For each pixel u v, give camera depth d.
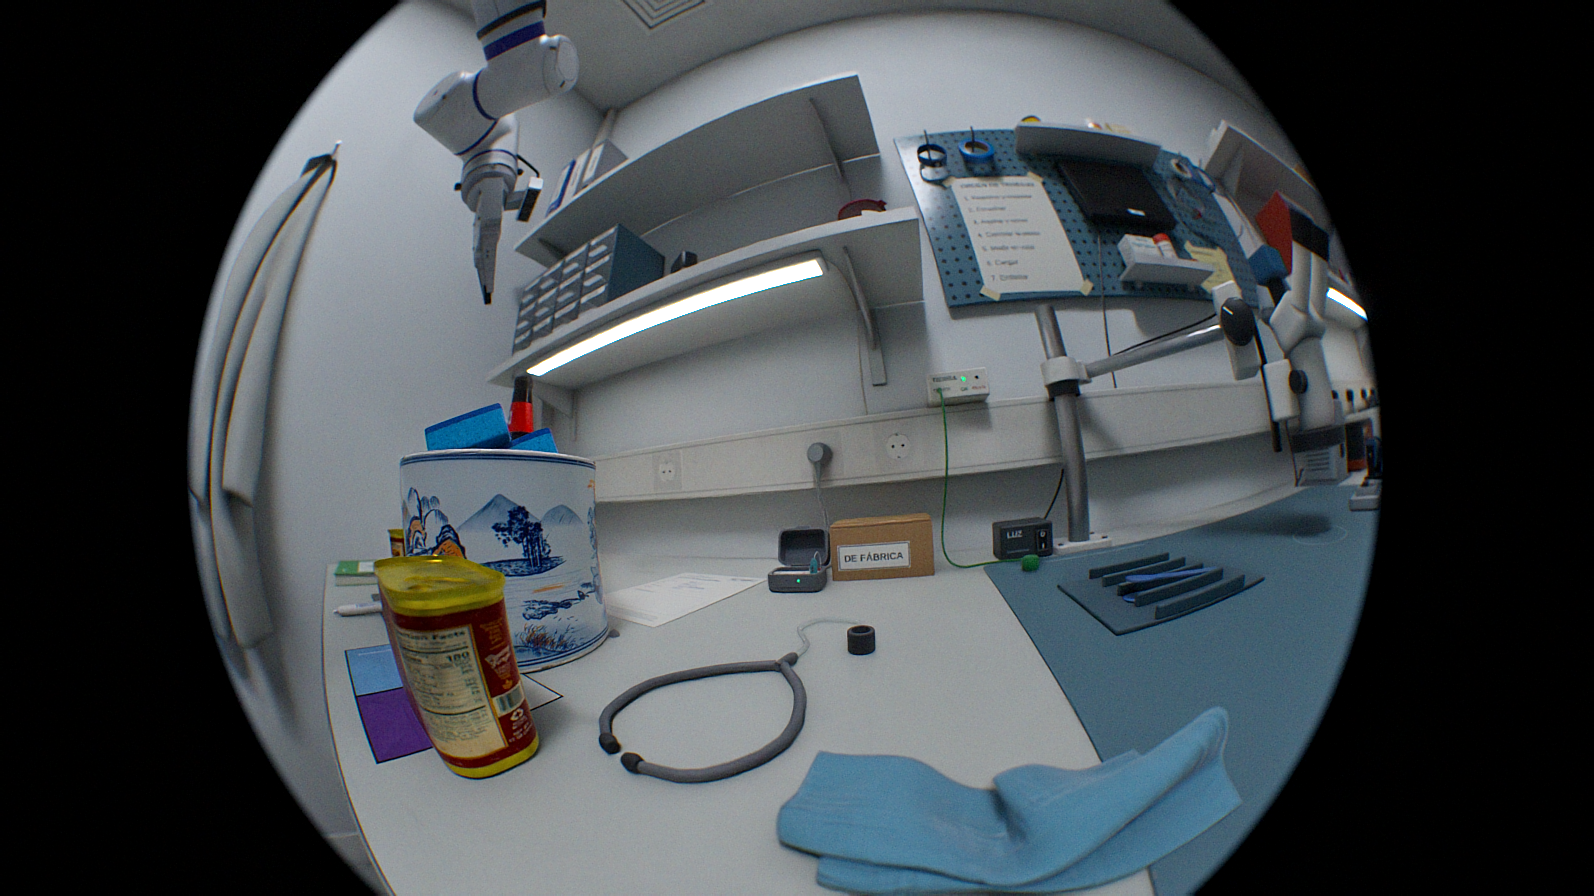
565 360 0.633
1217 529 0.232
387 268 0.423
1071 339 0.479
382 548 0.442
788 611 0.332
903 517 0.455
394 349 0.488
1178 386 0.356
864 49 0.646
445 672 0.077
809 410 0.641
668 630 0.286
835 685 0.182
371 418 0.440
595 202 0.662
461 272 0.643
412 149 0.350
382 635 0.154
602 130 0.998
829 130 0.544
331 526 0.321
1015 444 0.469
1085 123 0.368
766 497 0.659
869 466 0.546
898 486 0.578
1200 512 0.342
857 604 0.333
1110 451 0.409
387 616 0.082
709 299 0.501
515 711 0.099
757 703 0.168
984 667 0.170
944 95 0.561
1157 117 0.299
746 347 0.695
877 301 0.572
